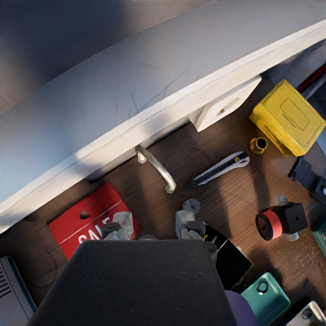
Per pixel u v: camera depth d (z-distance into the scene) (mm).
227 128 385
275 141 369
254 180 367
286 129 323
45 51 93
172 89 111
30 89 109
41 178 103
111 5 90
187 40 118
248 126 386
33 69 98
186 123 388
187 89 112
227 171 370
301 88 464
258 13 124
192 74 113
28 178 102
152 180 368
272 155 375
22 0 63
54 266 339
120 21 103
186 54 116
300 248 341
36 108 110
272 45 119
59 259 341
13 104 110
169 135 384
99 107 109
